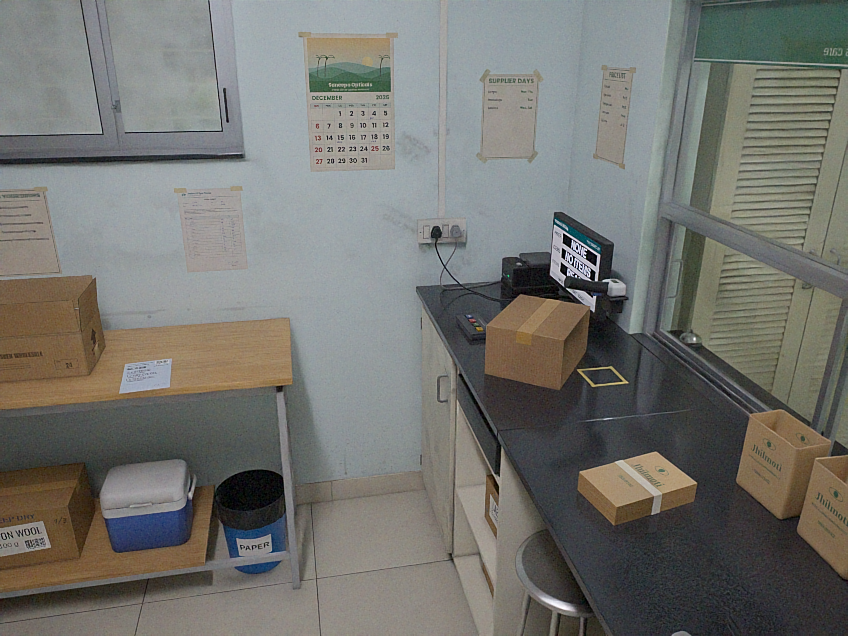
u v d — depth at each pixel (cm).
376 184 244.3
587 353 205.7
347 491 289.0
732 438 161.8
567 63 242.2
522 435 162.5
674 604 113.8
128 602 236.6
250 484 259.8
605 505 134.0
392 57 229.6
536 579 165.7
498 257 264.4
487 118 243.6
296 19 219.5
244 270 246.1
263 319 252.0
